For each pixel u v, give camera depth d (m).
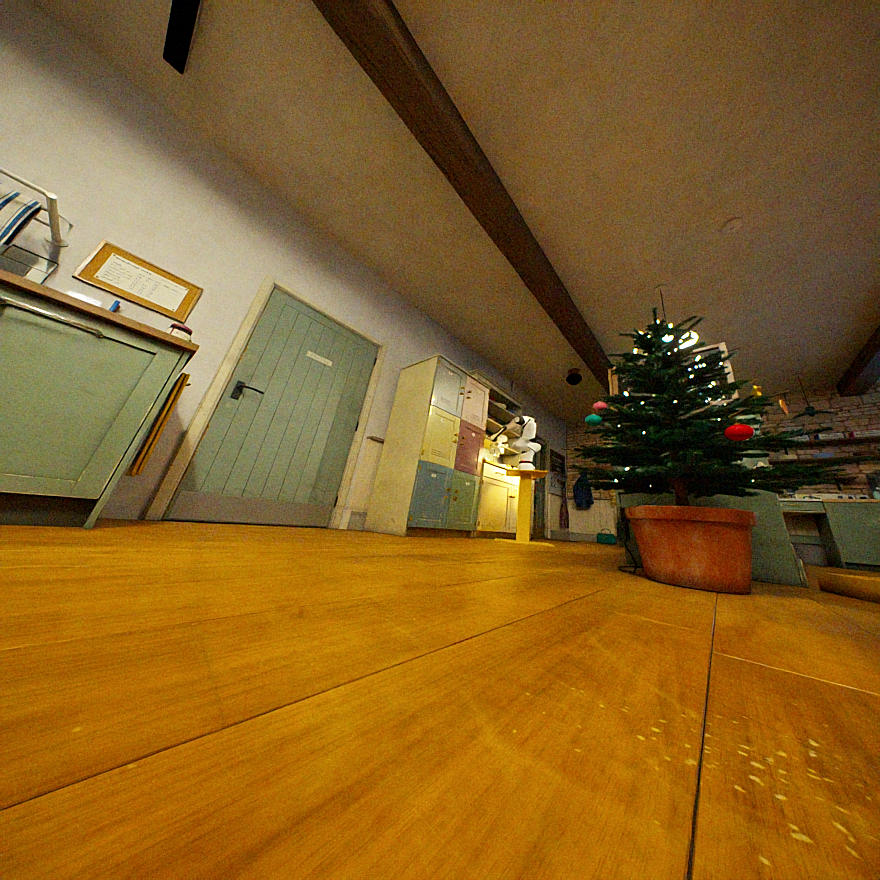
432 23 1.358
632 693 0.225
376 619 0.337
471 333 3.538
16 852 0.095
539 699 0.206
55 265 1.331
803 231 2.097
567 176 1.896
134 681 0.187
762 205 1.961
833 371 3.657
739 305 2.786
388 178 1.995
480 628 0.338
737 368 3.767
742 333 3.146
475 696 0.203
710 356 1.001
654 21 1.302
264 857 0.099
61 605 0.298
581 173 1.873
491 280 2.750
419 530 2.078
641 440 0.915
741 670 0.285
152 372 1.077
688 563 0.785
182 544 0.767
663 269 2.485
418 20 1.353
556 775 0.143
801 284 2.512
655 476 0.914
